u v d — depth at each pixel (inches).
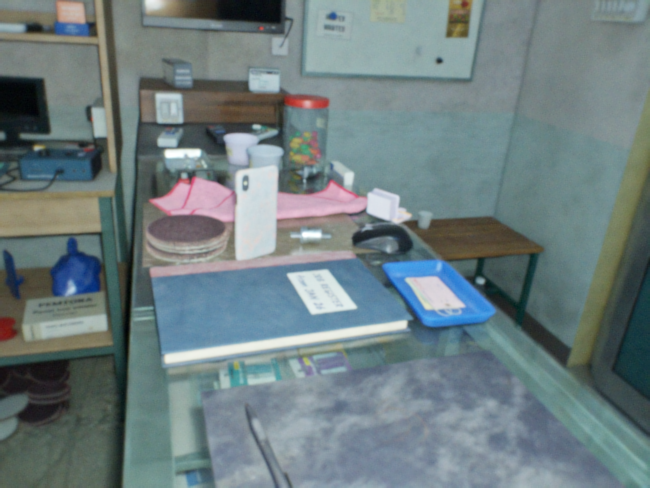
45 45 70.46
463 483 18.01
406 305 31.39
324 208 40.49
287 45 78.73
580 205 81.71
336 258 31.94
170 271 28.98
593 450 21.56
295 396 21.46
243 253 32.17
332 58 81.46
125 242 83.17
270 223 32.87
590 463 19.23
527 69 91.50
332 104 84.88
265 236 32.95
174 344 22.91
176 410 48.51
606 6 73.23
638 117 71.29
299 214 39.57
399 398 21.78
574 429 22.51
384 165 91.80
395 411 21.05
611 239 78.76
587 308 83.14
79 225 58.01
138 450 19.03
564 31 82.89
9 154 66.27
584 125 80.08
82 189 56.58
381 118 88.23
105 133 62.17
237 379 38.19
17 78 65.74
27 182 57.43
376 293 28.31
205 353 23.36
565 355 86.56
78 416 69.84
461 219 97.72
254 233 32.25
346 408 21.02
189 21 66.63
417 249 37.13
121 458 63.99
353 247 35.56
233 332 24.05
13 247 79.42
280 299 27.04
